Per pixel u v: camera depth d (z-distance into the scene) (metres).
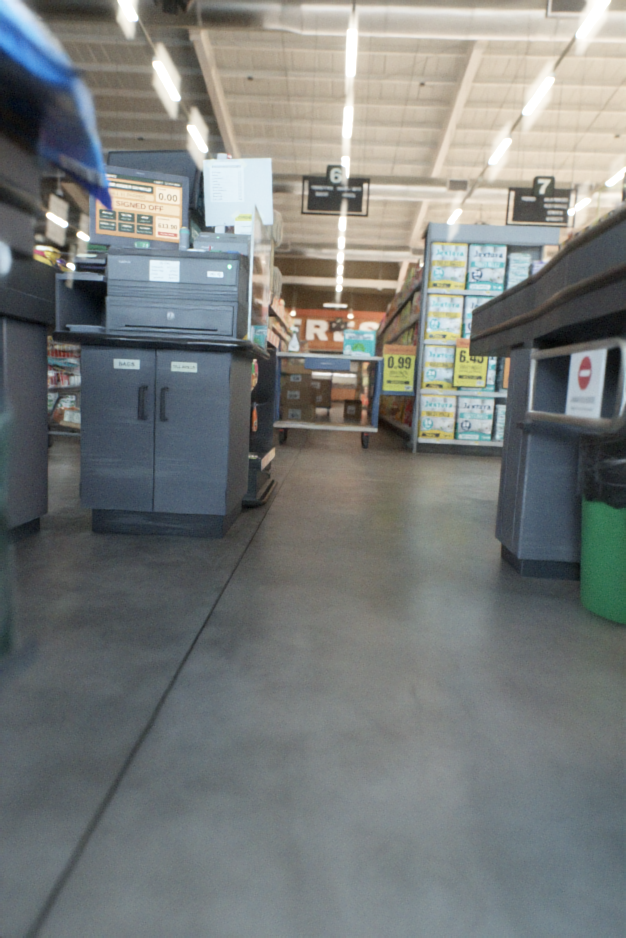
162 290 2.075
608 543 1.570
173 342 2.032
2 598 0.583
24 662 0.614
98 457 2.145
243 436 2.476
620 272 1.131
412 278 7.893
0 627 0.593
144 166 2.541
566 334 1.617
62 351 4.178
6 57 0.615
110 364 2.107
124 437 2.134
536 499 1.876
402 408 8.004
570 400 1.499
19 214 0.874
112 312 2.078
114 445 2.138
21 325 1.963
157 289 2.079
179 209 2.400
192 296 2.074
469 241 5.637
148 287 2.076
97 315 2.396
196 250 2.089
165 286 2.077
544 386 1.837
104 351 2.102
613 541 1.558
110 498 2.160
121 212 2.340
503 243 5.629
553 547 1.891
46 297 2.011
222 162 2.531
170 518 2.222
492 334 2.235
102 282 2.085
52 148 0.961
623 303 1.140
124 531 2.233
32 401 2.058
